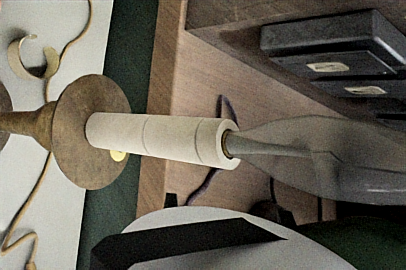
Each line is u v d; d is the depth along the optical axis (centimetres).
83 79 24.5
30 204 46.6
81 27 54.8
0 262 43.6
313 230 54.0
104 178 24.9
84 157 23.9
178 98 51.5
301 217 69.9
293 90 74.3
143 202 49.9
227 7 49.8
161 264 10.1
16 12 47.7
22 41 47.9
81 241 58.9
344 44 42.1
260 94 66.2
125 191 55.0
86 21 55.5
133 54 61.4
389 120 66.3
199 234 10.0
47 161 48.3
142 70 58.9
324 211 75.8
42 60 49.7
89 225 58.5
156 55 55.1
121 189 55.6
